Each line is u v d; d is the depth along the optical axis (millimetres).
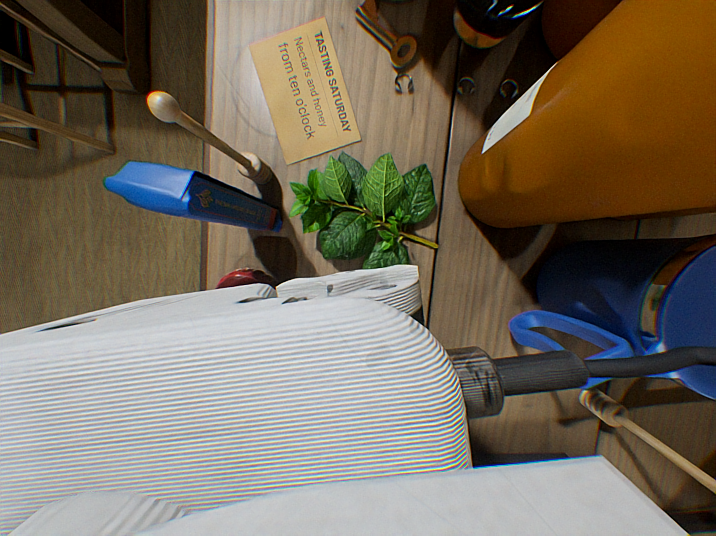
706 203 82
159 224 1001
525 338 189
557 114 99
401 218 213
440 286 224
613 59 76
